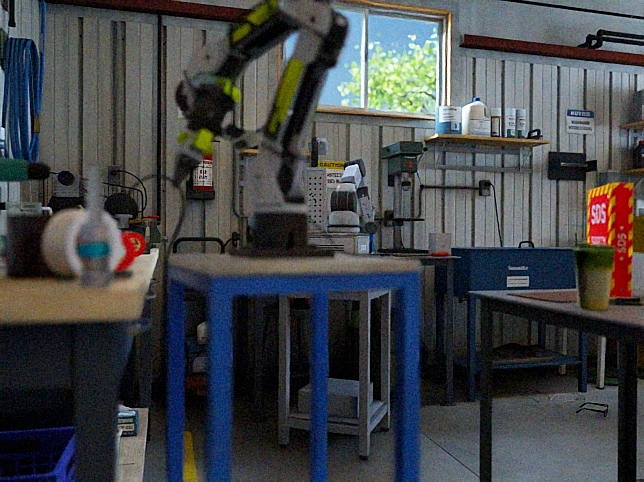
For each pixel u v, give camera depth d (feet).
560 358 11.813
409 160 11.192
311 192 8.596
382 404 9.050
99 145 10.691
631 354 6.083
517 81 13.158
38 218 2.852
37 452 5.024
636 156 13.777
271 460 7.996
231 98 3.389
